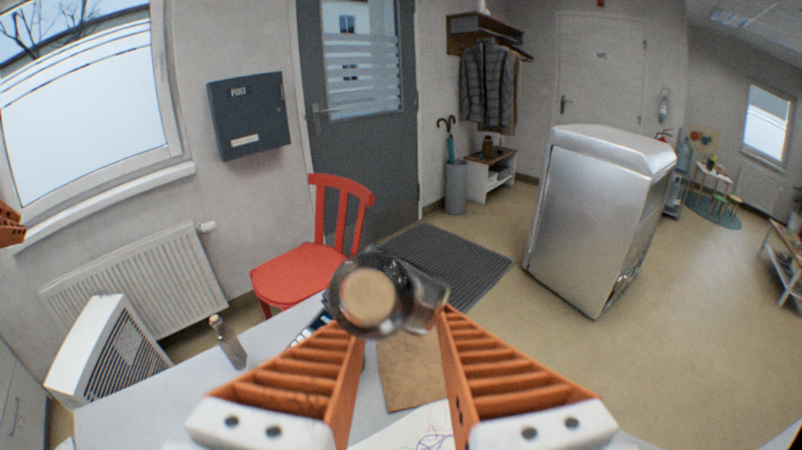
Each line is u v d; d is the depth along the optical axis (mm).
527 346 1228
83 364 476
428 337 507
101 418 248
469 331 106
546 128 2792
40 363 540
